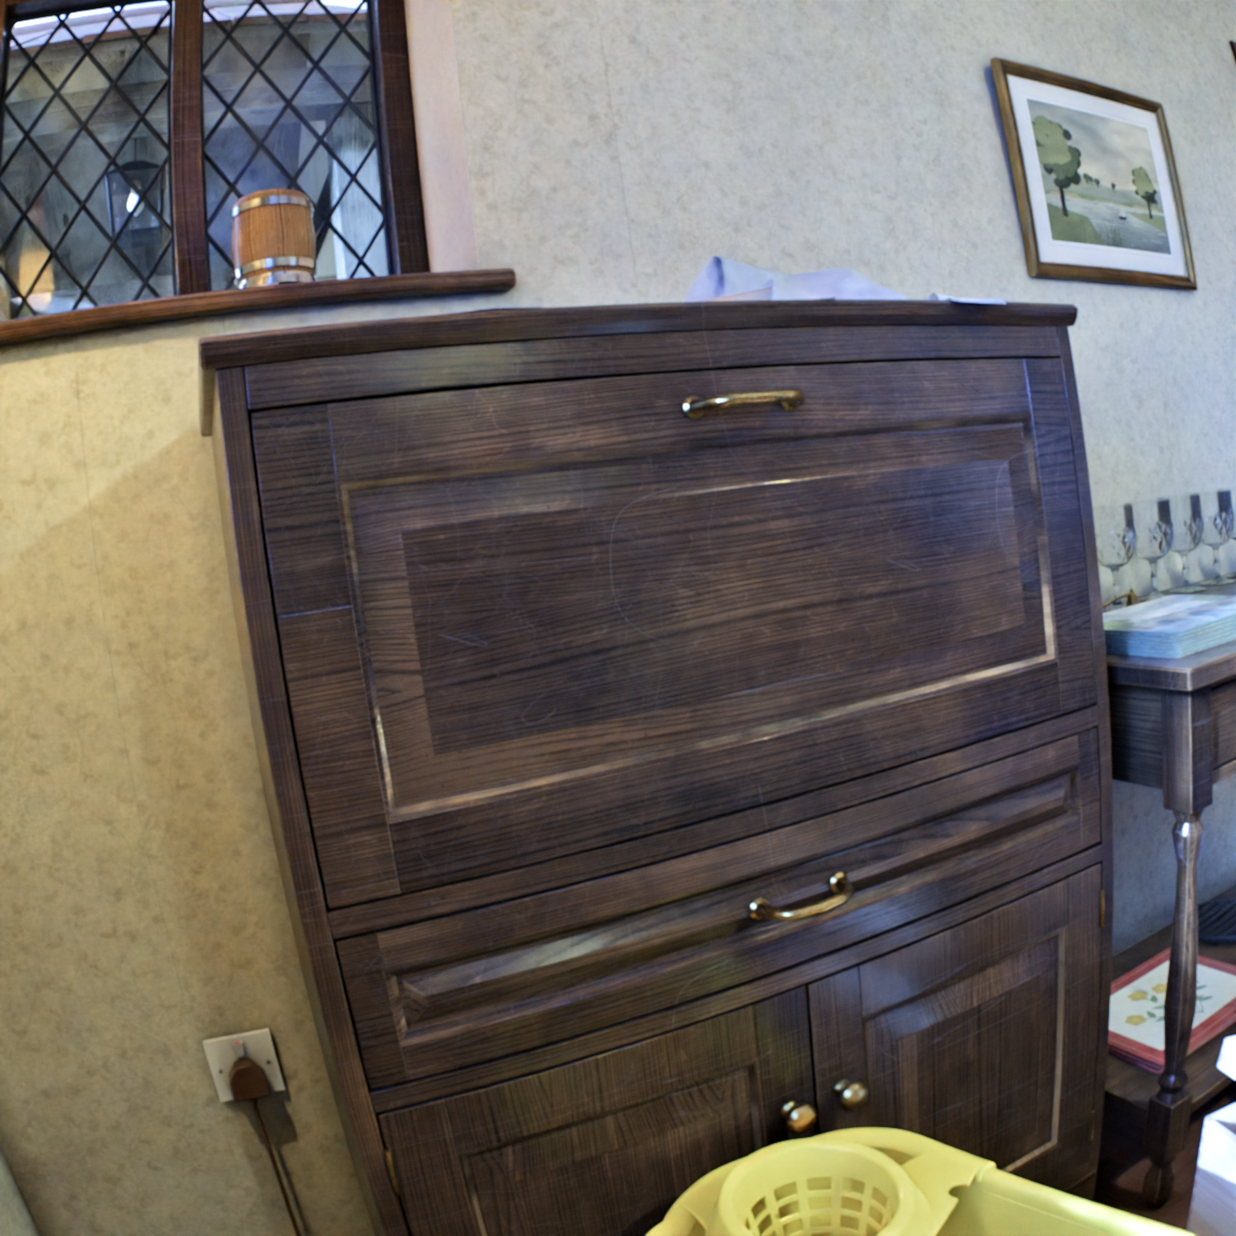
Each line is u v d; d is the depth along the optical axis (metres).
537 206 1.266
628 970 0.889
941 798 1.010
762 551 0.925
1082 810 1.094
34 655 1.047
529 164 1.260
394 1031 0.801
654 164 1.327
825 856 0.964
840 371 0.954
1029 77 1.569
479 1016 0.834
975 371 1.020
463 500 0.824
